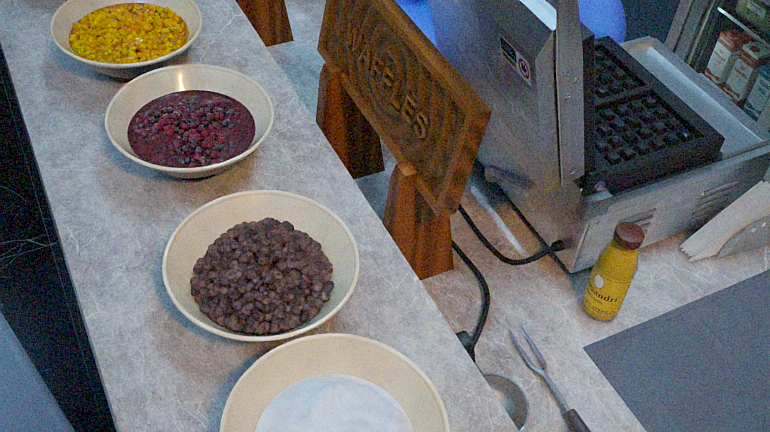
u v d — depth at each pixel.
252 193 0.952
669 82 1.323
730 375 1.090
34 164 2.675
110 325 0.899
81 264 0.955
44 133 1.106
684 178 1.146
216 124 1.064
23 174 2.639
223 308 0.854
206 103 1.094
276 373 0.803
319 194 1.064
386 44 1.035
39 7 1.311
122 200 1.031
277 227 0.940
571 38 0.863
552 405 1.039
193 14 1.211
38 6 1.312
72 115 1.136
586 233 1.119
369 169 1.300
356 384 0.802
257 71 1.237
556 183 1.040
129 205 1.025
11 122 2.808
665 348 1.113
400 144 1.045
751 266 1.233
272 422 0.773
